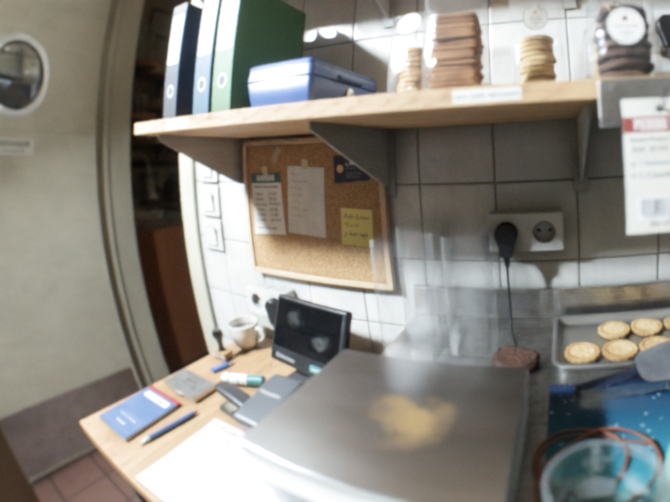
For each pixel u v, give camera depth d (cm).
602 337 52.0
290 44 60.7
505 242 58.1
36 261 42.7
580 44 65.2
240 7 46.8
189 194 71.2
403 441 22.2
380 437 22.3
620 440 28.0
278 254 67.1
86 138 75.6
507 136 65.4
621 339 50.7
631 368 39.7
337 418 23.8
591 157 63.8
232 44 45.9
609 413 33.5
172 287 120.7
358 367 32.9
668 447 26.3
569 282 62.7
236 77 46.8
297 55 63.0
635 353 44.8
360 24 69.8
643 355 41.6
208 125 42.2
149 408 28.1
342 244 65.7
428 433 23.5
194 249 70.2
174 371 103.8
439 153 66.4
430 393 29.4
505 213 61.3
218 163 62.5
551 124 64.8
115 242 86.6
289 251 66.9
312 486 16.0
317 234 66.3
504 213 61.3
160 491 14.6
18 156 41.5
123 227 92.7
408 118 47.7
